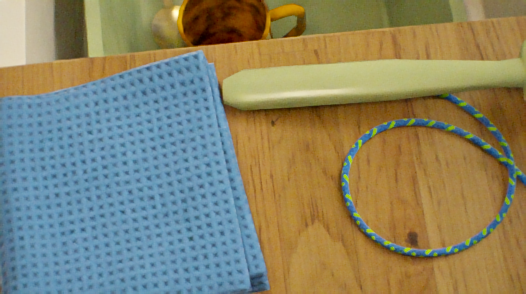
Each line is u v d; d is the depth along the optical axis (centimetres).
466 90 58.0
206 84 59.4
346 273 56.3
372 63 58.8
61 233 56.2
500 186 58.3
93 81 60.3
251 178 58.5
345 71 58.8
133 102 59.5
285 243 56.9
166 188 57.3
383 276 56.2
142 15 92.9
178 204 56.9
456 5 77.6
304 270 56.3
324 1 93.6
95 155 58.2
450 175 58.6
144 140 58.6
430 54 61.8
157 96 59.5
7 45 66.6
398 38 62.2
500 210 57.4
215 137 58.2
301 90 58.8
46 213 56.5
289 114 60.1
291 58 61.6
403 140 59.5
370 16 93.0
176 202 57.0
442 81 57.8
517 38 62.3
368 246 56.9
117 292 54.5
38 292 53.9
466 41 62.1
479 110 60.3
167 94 59.4
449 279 56.1
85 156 58.1
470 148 59.3
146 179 57.6
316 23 92.6
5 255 55.0
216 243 55.8
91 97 59.7
